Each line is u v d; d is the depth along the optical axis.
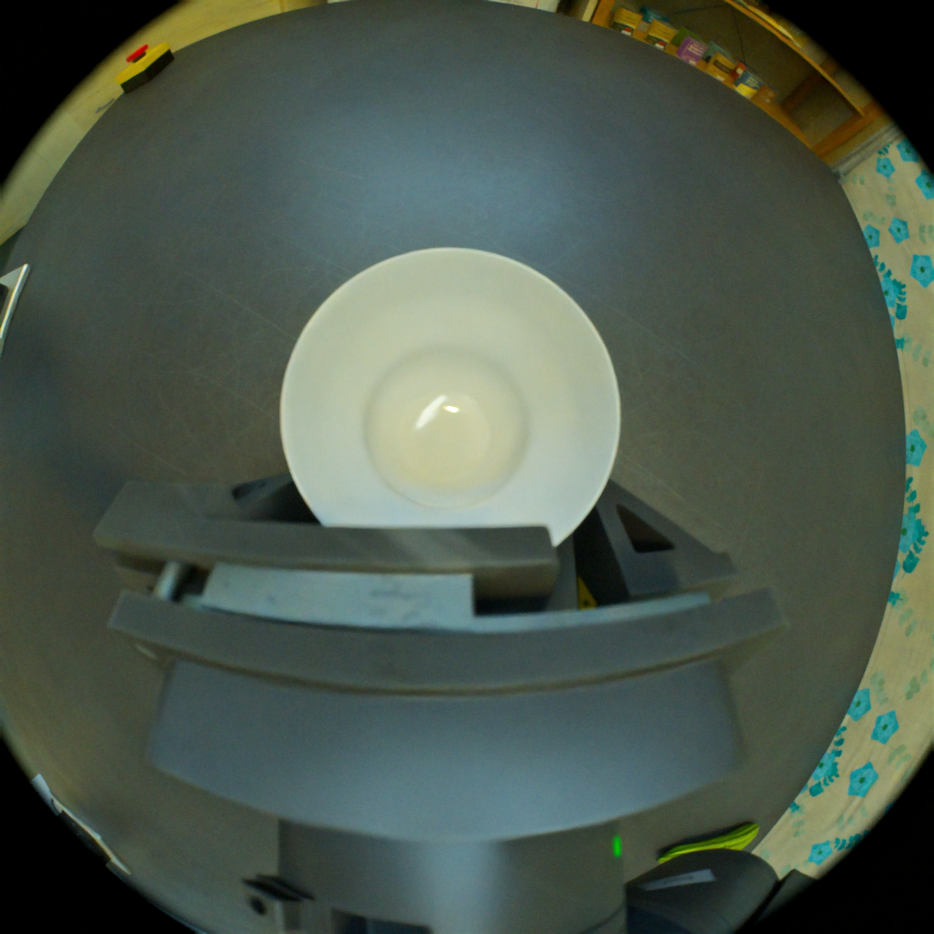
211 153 0.164
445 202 0.178
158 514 0.053
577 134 0.190
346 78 0.176
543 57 0.195
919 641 0.138
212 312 0.163
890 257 0.204
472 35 0.190
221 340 0.164
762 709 0.189
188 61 0.157
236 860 0.139
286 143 0.170
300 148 0.171
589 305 0.183
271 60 0.170
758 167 0.214
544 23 0.202
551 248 0.182
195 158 0.162
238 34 0.165
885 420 0.219
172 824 0.133
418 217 0.176
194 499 0.056
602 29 0.212
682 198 0.196
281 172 0.169
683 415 0.186
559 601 0.175
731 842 0.155
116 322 0.155
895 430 0.222
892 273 0.210
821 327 0.207
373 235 0.173
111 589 0.149
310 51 0.174
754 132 0.222
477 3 0.197
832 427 0.203
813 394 0.201
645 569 0.078
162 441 0.158
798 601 0.193
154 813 0.131
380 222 0.174
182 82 0.158
